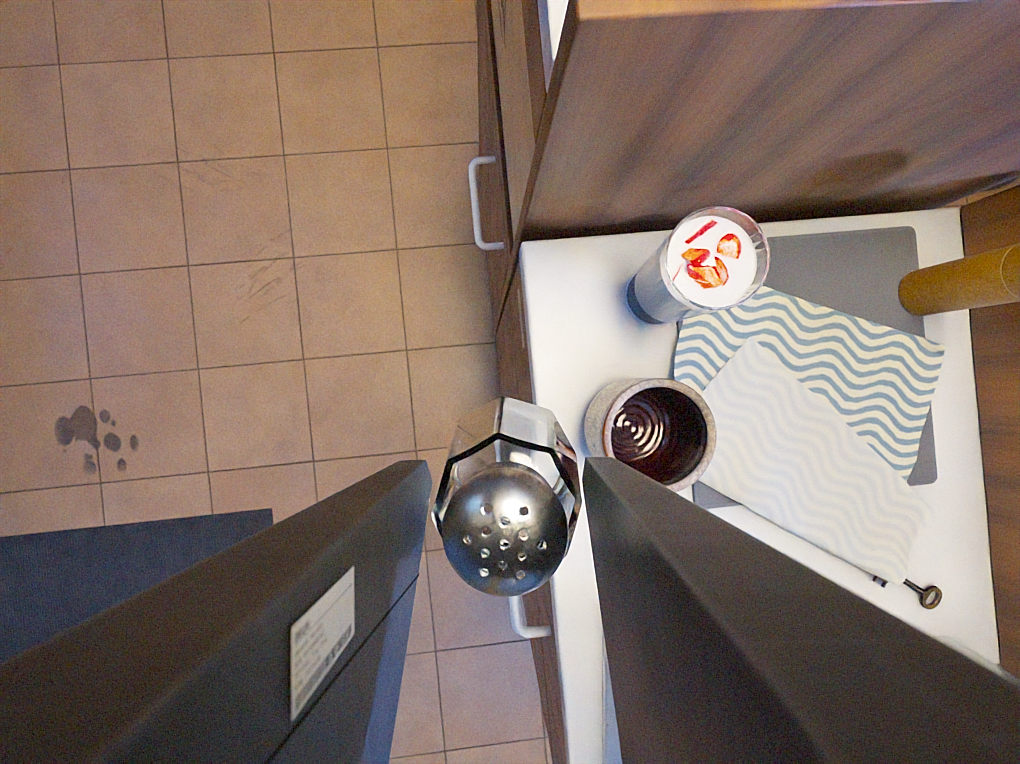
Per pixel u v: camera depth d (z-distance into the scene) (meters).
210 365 1.264
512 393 0.719
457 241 1.301
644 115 0.230
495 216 0.724
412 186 1.294
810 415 0.393
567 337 0.390
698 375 0.390
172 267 1.260
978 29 0.189
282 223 1.274
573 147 0.255
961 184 0.378
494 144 0.603
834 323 0.397
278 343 1.274
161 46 1.257
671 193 0.337
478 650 1.304
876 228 0.401
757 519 0.399
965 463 0.409
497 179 0.609
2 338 1.235
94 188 1.247
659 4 0.164
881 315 0.401
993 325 0.390
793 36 0.182
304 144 1.278
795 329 0.395
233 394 1.267
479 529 0.078
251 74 1.270
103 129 1.249
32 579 1.235
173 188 1.259
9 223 1.235
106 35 1.249
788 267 0.396
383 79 1.290
